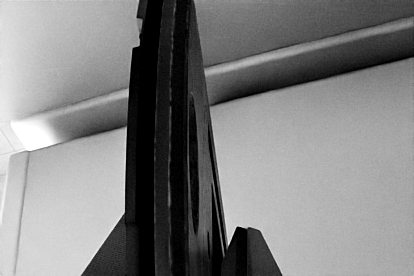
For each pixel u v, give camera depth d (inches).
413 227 12.44
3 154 80.13
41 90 15.66
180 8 3.65
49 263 14.73
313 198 13.41
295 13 14.02
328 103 14.27
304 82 14.75
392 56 15.15
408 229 12.46
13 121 16.96
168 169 3.11
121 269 4.06
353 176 13.33
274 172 13.96
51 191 15.59
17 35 14.47
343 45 14.96
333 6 13.86
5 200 15.87
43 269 14.71
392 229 12.57
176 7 3.65
